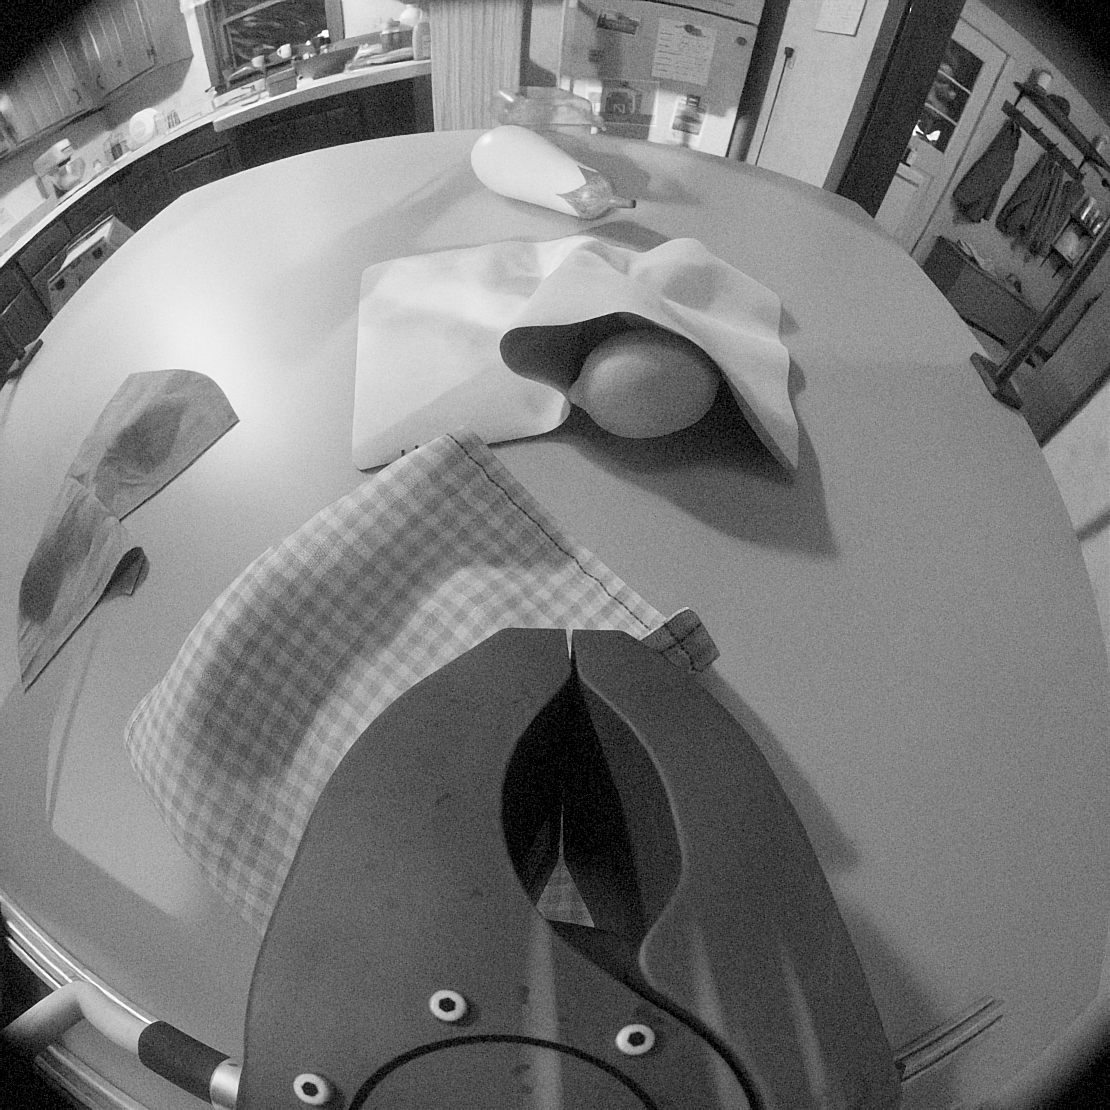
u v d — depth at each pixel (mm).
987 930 113
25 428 217
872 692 178
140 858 115
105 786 125
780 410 226
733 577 198
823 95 694
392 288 270
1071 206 937
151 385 233
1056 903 108
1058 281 1563
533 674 81
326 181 406
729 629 187
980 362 318
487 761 57
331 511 166
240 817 124
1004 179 1129
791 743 167
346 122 622
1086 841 124
